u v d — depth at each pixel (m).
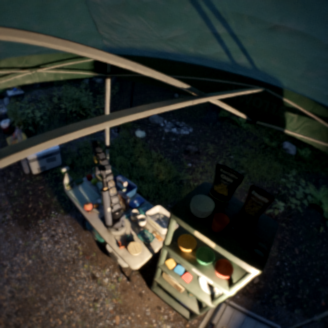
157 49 1.073
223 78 1.019
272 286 1.781
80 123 0.187
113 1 0.625
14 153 0.128
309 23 0.319
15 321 0.956
